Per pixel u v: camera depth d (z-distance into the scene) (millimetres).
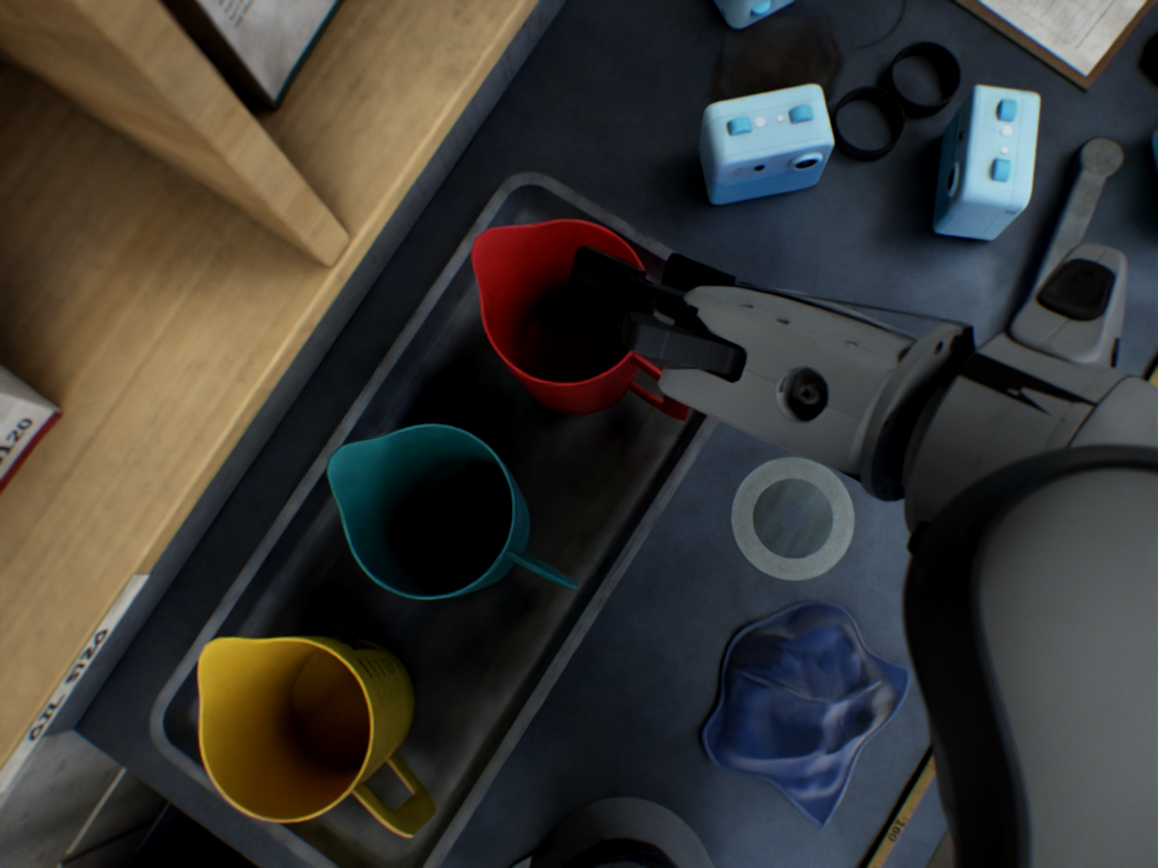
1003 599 240
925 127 910
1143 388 359
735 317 421
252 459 890
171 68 242
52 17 240
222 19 331
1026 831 220
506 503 871
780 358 408
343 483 733
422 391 894
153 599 867
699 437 843
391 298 912
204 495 844
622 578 863
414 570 831
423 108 386
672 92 928
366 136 386
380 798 842
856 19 930
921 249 893
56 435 374
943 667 246
